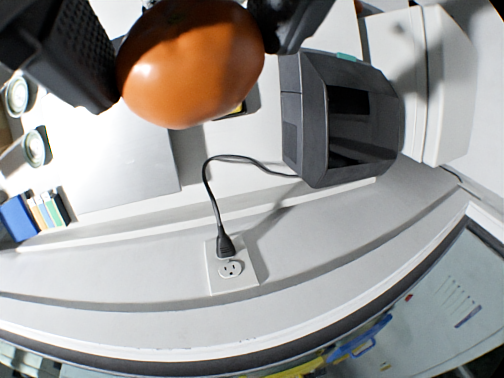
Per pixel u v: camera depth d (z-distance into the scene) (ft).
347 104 1.020
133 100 0.182
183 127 0.235
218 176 1.341
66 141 0.819
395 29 0.876
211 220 1.242
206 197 1.387
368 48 1.296
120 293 0.812
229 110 0.236
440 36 0.534
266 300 0.745
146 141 0.985
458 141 1.015
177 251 1.108
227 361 0.603
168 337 0.593
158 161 1.051
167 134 1.000
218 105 0.208
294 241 1.090
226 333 0.620
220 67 0.167
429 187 1.300
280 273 0.910
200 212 1.277
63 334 0.462
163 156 1.046
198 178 1.315
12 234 0.875
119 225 1.214
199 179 1.319
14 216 0.832
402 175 1.571
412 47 0.816
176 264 1.016
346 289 0.709
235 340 0.590
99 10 0.605
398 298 0.699
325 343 0.614
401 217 1.068
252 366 0.575
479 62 0.684
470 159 1.233
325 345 0.632
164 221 1.223
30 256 0.951
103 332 0.549
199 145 1.222
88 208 1.043
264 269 0.946
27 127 0.746
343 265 0.832
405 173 1.600
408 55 0.895
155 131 0.975
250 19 0.172
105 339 0.520
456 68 0.653
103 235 1.117
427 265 0.758
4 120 0.594
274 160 1.380
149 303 0.778
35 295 0.630
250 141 1.285
